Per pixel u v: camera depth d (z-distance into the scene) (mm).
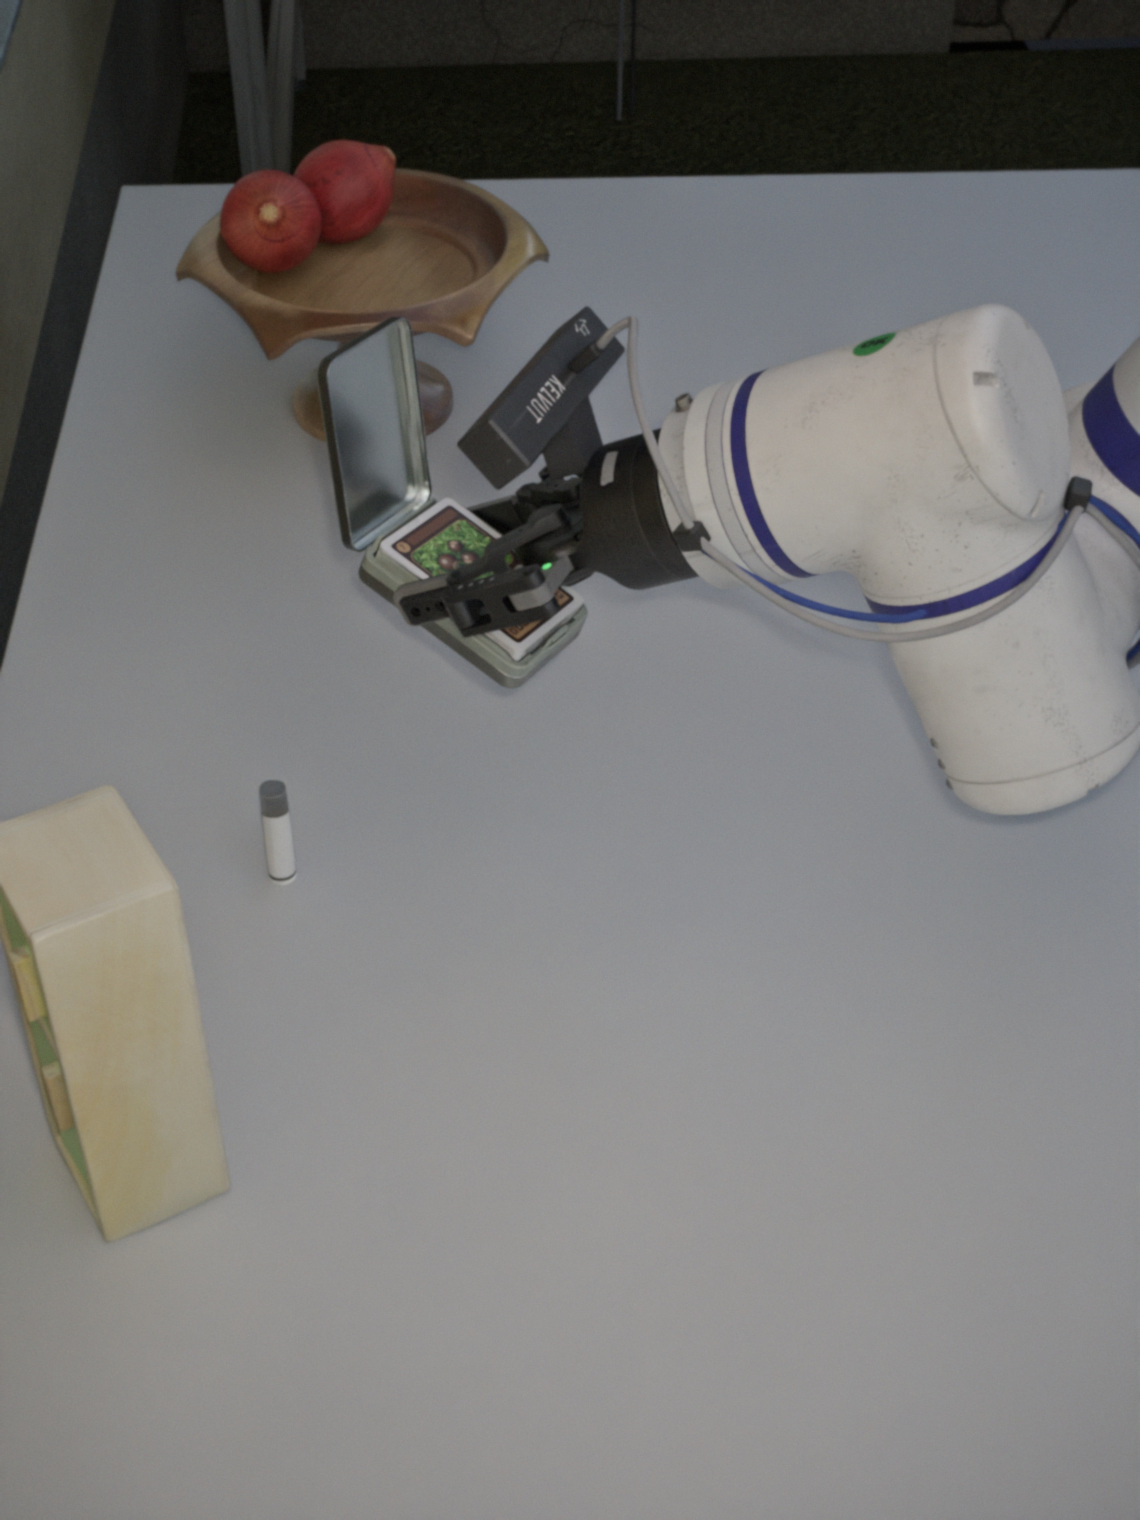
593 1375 948
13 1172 1032
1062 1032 1104
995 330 901
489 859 1200
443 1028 1104
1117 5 4161
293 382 1591
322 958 1142
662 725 1290
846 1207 1019
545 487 1084
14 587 2160
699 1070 1083
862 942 1152
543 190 1833
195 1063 957
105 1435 925
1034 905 1174
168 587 1395
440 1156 1041
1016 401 906
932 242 1764
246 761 1263
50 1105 1021
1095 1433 927
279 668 1331
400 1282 985
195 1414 933
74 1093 927
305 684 1319
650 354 1624
